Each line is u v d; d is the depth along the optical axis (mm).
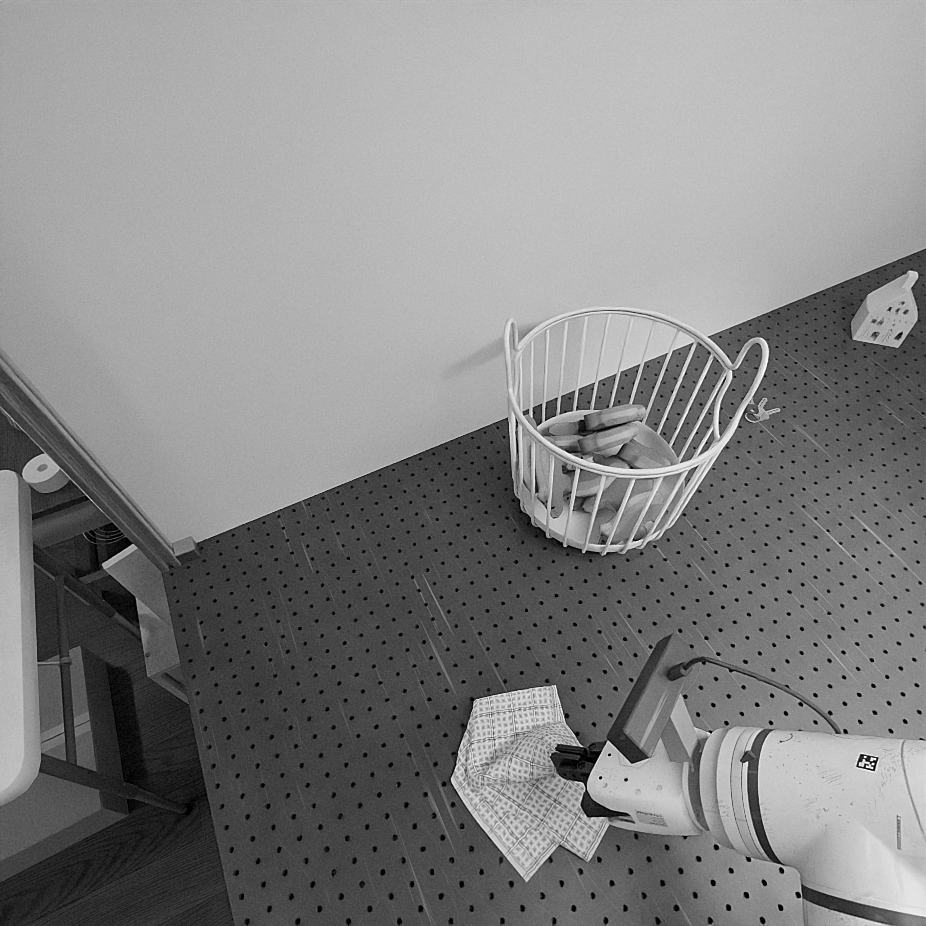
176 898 1338
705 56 729
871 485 977
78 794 1353
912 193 1160
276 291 697
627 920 653
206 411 775
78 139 509
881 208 1148
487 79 629
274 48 525
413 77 595
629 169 802
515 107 666
